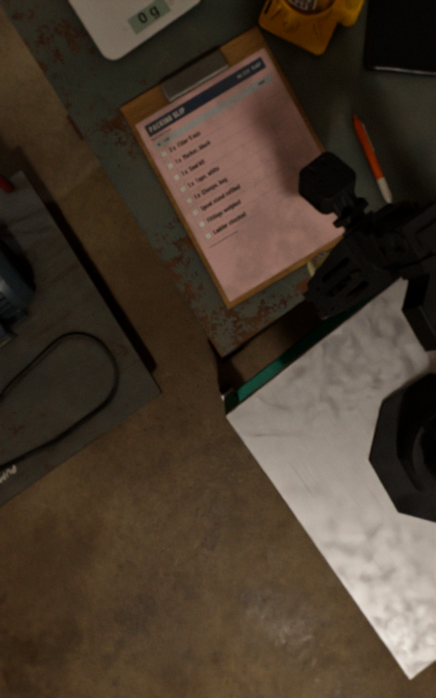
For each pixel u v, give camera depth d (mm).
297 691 2012
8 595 2019
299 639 2014
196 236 1166
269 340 2027
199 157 1168
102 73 1175
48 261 1898
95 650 2016
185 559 2019
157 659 2015
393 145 1171
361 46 1174
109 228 2034
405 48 1165
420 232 730
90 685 2014
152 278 2031
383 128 1172
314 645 2014
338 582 2016
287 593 2016
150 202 1172
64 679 2015
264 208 1166
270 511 2020
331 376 1218
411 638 1210
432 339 740
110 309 1902
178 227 1171
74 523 2022
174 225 1171
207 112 1169
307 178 818
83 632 2017
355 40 1174
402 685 2011
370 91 1173
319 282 833
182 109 1169
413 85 1173
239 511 2020
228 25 1176
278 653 2014
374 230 786
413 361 1217
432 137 1171
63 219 2035
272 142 1168
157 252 1170
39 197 1902
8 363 1894
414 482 1180
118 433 2025
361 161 1171
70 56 1176
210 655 2014
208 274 1169
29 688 2015
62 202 2036
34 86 2041
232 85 1170
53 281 1897
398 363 1217
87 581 2019
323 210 822
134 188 1172
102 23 1158
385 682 2011
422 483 1132
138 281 2032
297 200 1166
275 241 1165
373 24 1165
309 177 819
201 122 1169
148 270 2032
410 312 748
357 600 1211
